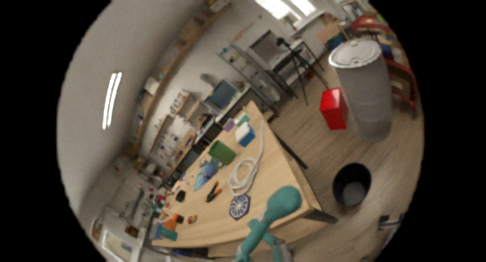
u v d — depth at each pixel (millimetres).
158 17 921
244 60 2205
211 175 601
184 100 2316
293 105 2049
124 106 1805
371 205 385
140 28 816
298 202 69
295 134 1600
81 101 495
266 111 2433
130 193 2215
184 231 431
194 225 410
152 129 2784
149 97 2137
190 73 2251
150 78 1946
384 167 430
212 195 441
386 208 240
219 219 334
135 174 2750
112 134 1769
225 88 2318
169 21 1212
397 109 408
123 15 356
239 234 239
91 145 1024
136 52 1151
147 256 1167
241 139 500
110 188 1733
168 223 630
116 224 1218
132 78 1534
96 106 894
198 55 2084
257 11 1648
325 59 1952
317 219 362
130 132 2745
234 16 1706
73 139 453
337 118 944
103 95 968
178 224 530
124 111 1907
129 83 1536
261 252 807
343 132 975
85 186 807
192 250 985
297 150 1404
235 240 241
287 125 1865
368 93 419
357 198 528
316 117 1435
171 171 2686
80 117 563
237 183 385
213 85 2314
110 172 2003
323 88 1597
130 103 2000
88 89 564
